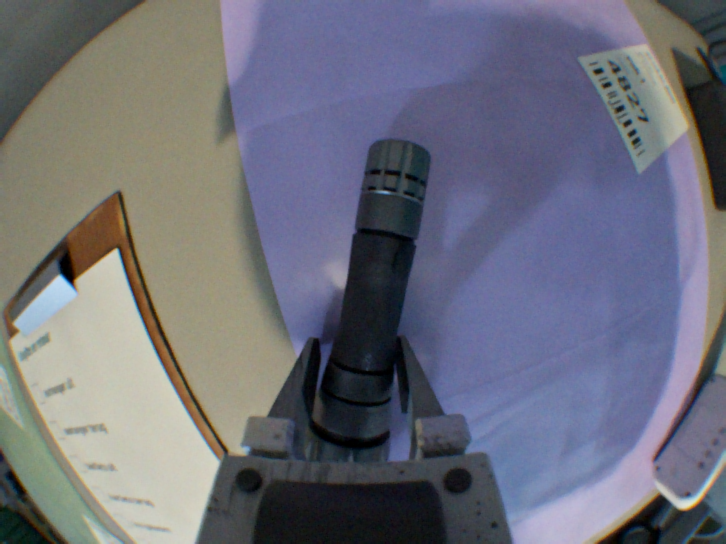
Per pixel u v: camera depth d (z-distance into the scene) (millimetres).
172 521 145
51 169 113
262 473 56
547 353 133
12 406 136
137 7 99
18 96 83
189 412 132
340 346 105
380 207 99
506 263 127
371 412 102
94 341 125
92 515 155
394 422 136
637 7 99
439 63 114
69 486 149
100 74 106
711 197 125
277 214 122
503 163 121
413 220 102
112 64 106
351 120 117
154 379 128
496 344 131
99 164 116
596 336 133
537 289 129
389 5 109
